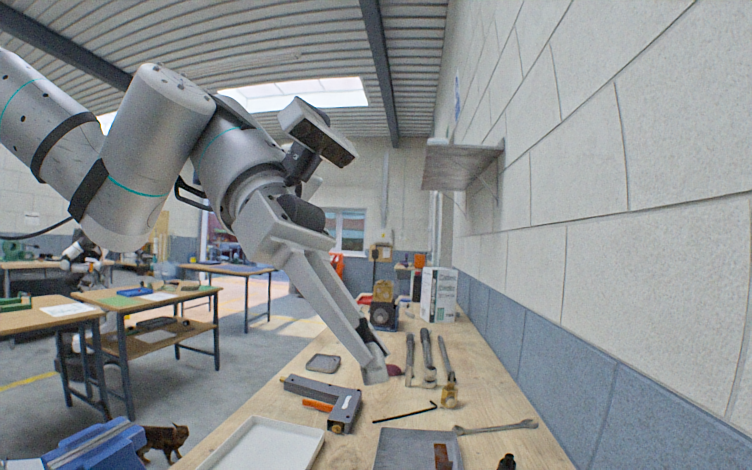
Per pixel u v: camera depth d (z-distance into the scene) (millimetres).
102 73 3334
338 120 6085
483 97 1410
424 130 6379
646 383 284
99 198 273
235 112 331
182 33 3070
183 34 3093
